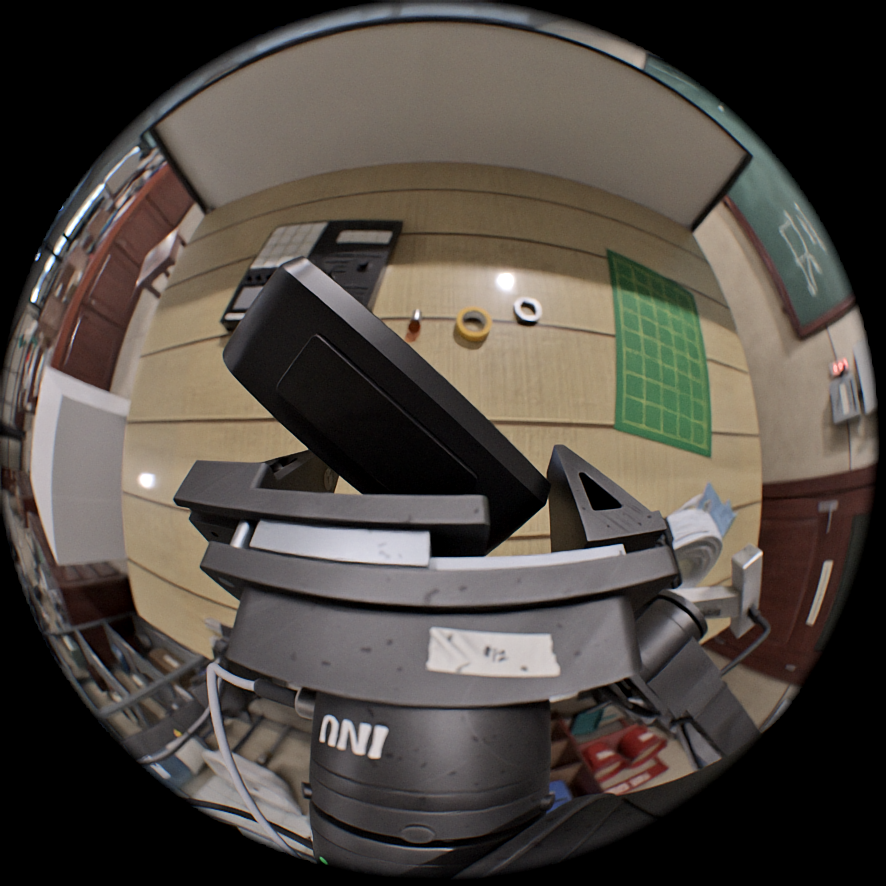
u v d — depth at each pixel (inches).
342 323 3.21
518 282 20.56
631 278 20.94
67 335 27.29
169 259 36.33
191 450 18.55
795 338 23.36
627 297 20.57
